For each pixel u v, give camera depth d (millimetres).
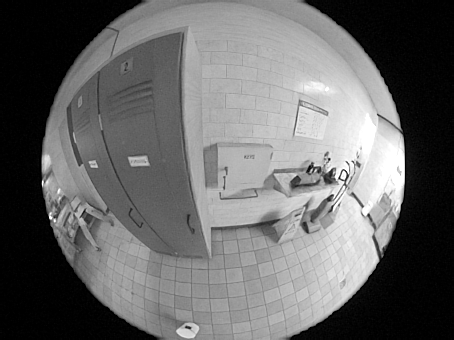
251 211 1279
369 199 1016
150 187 381
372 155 998
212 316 402
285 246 1168
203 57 476
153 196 407
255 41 410
